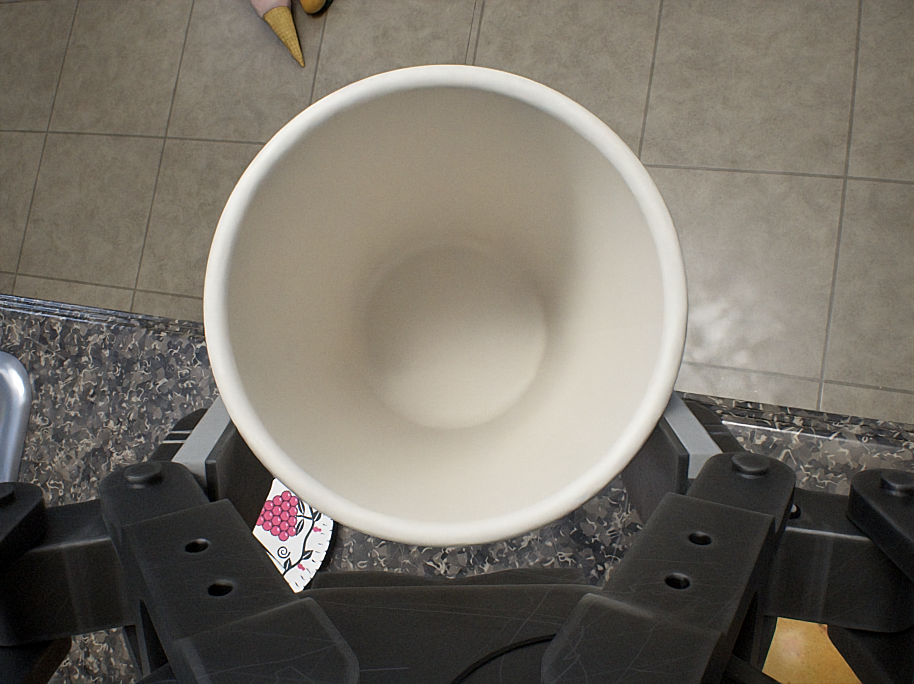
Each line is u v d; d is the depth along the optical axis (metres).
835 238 1.206
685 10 1.322
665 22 1.330
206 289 0.135
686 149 1.292
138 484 0.112
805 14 1.262
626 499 0.367
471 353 0.221
